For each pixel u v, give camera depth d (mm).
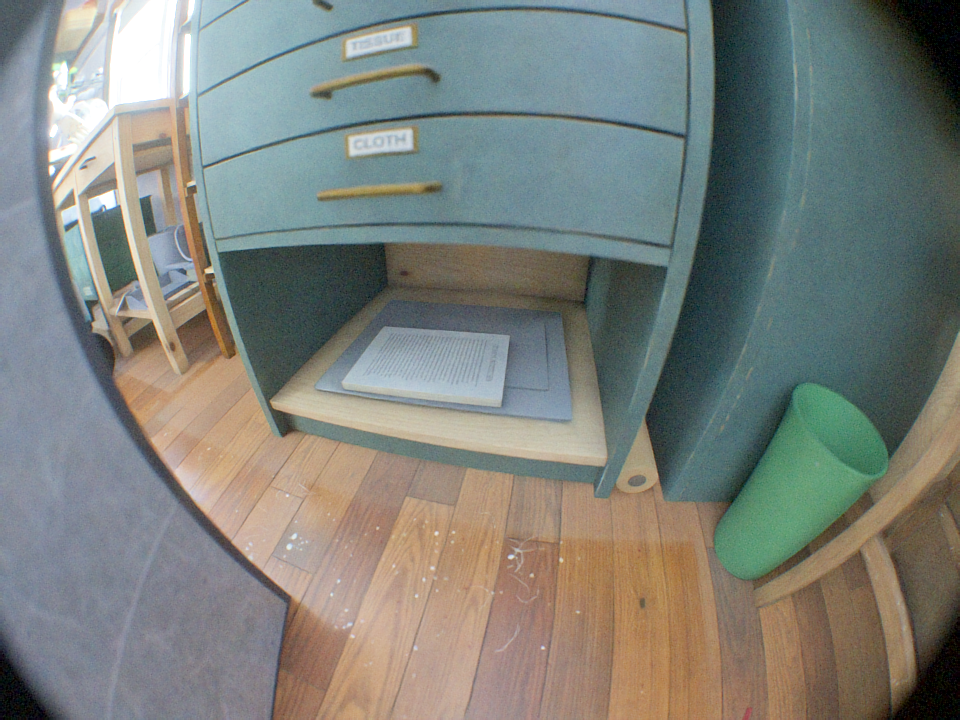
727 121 305
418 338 703
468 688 268
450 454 557
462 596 376
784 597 254
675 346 537
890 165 130
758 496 313
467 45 225
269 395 567
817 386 300
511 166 284
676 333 537
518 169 284
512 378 613
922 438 227
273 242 378
